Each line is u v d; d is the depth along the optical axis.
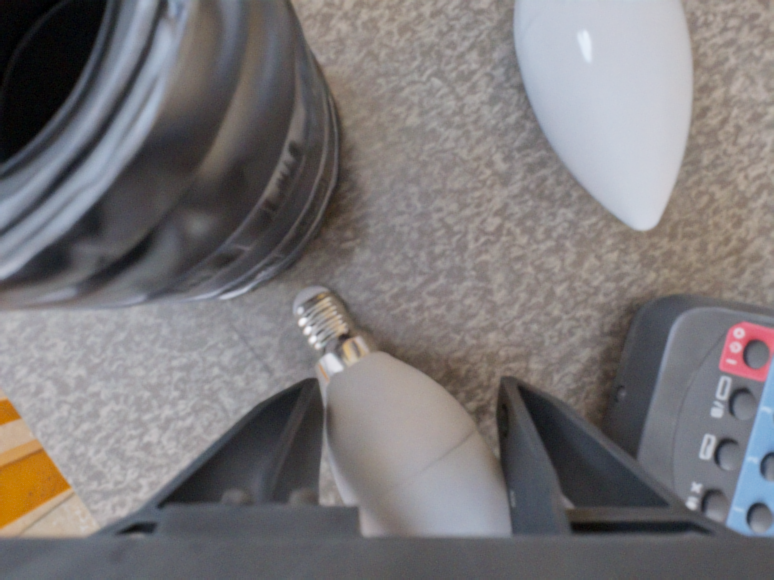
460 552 0.052
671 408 0.120
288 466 0.092
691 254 0.143
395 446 0.111
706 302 0.124
